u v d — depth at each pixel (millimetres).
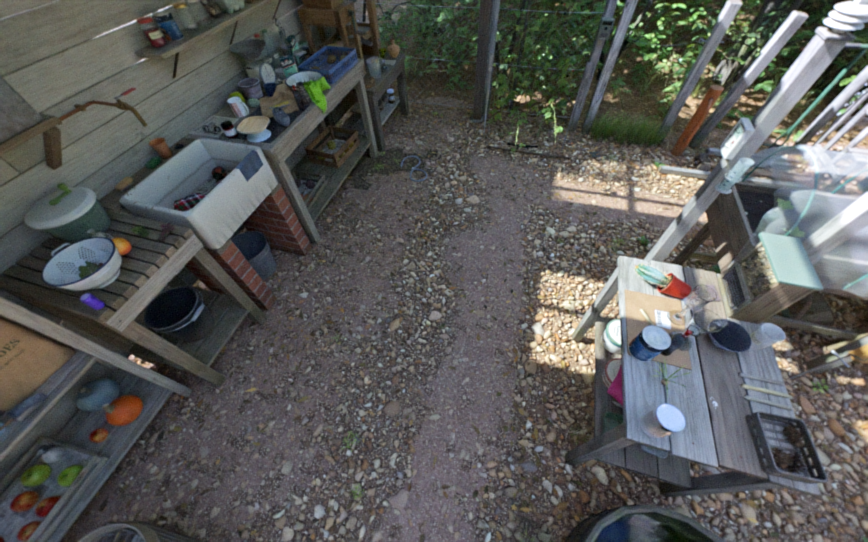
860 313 2067
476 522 1526
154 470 1691
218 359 2048
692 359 1171
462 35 3750
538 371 1941
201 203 1585
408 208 2813
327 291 2330
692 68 2766
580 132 3419
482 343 2045
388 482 1625
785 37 2431
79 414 1734
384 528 1518
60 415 1706
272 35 2477
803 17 2328
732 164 1314
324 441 1741
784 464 943
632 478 1609
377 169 3163
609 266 2379
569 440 1712
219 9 1924
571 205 2761
